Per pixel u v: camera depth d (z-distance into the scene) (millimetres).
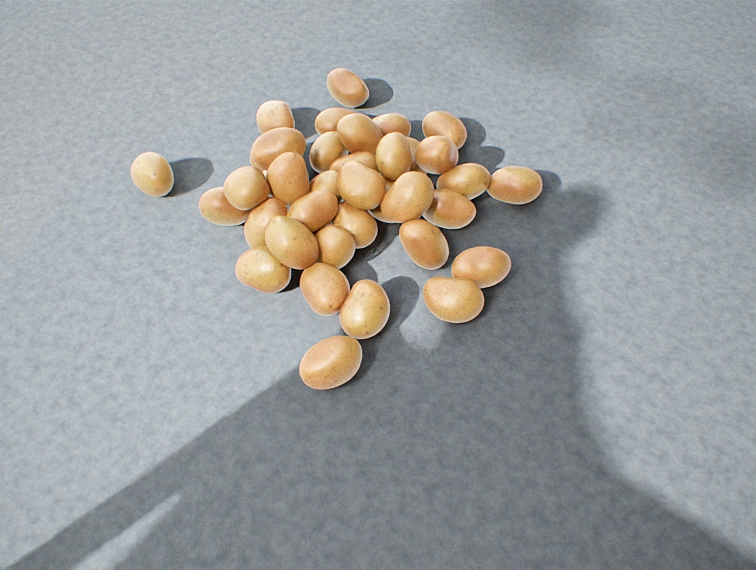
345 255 978
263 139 1032
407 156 1044
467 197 1069
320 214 984
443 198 1022
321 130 1163
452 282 933
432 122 1150
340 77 1214
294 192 1012
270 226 937
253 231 1004
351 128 1078
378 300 918
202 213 1043
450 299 923
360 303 912
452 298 922
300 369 867
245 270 963
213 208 1026
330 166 1101
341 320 923
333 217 1007
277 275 956
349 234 981
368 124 1092
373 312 911
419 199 976
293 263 940
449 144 1037
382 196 1004
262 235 1000
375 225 1022
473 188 1054
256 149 1031
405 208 983
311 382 863
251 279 962
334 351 853
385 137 1053
